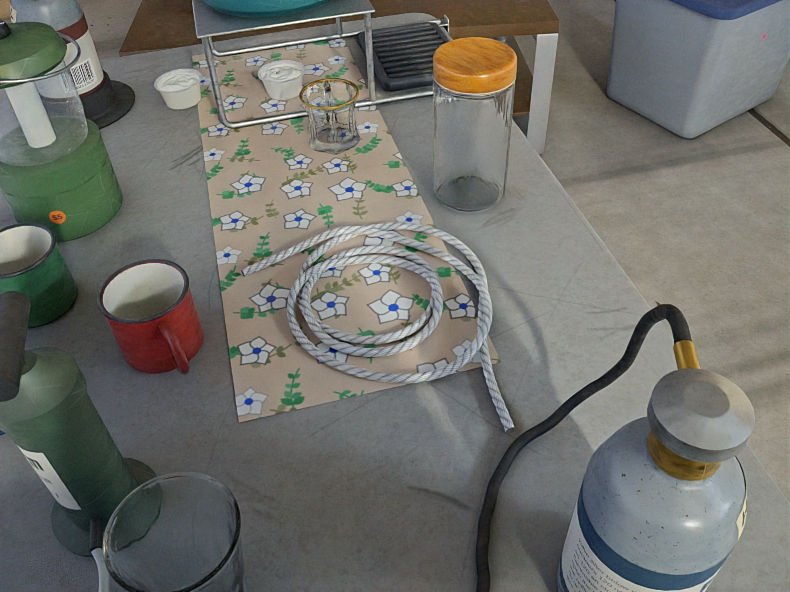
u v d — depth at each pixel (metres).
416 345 0.732
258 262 0.817
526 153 0.973
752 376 1.616
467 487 0.616
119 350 0.741
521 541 0.579
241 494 0.618
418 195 0.911
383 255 0.832
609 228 2.003
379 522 0.595
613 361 0.710
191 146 1.013
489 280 0.798
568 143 2.312
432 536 0.585
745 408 0.375
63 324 0.770
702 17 2.035
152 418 0.678
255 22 0.949
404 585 0.556
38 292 0.741
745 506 0.414
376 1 2.082
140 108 1.095
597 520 0.429
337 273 0.813
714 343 1.691
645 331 0.513
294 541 0.585
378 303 0.777
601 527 0.427
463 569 0.564
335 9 0.970
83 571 0.571
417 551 0.576
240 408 0.682
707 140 2.305
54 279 0.751
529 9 2.011
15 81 0.721
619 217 2.037
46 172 0.801
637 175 2.178
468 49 0.788
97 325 0.768
